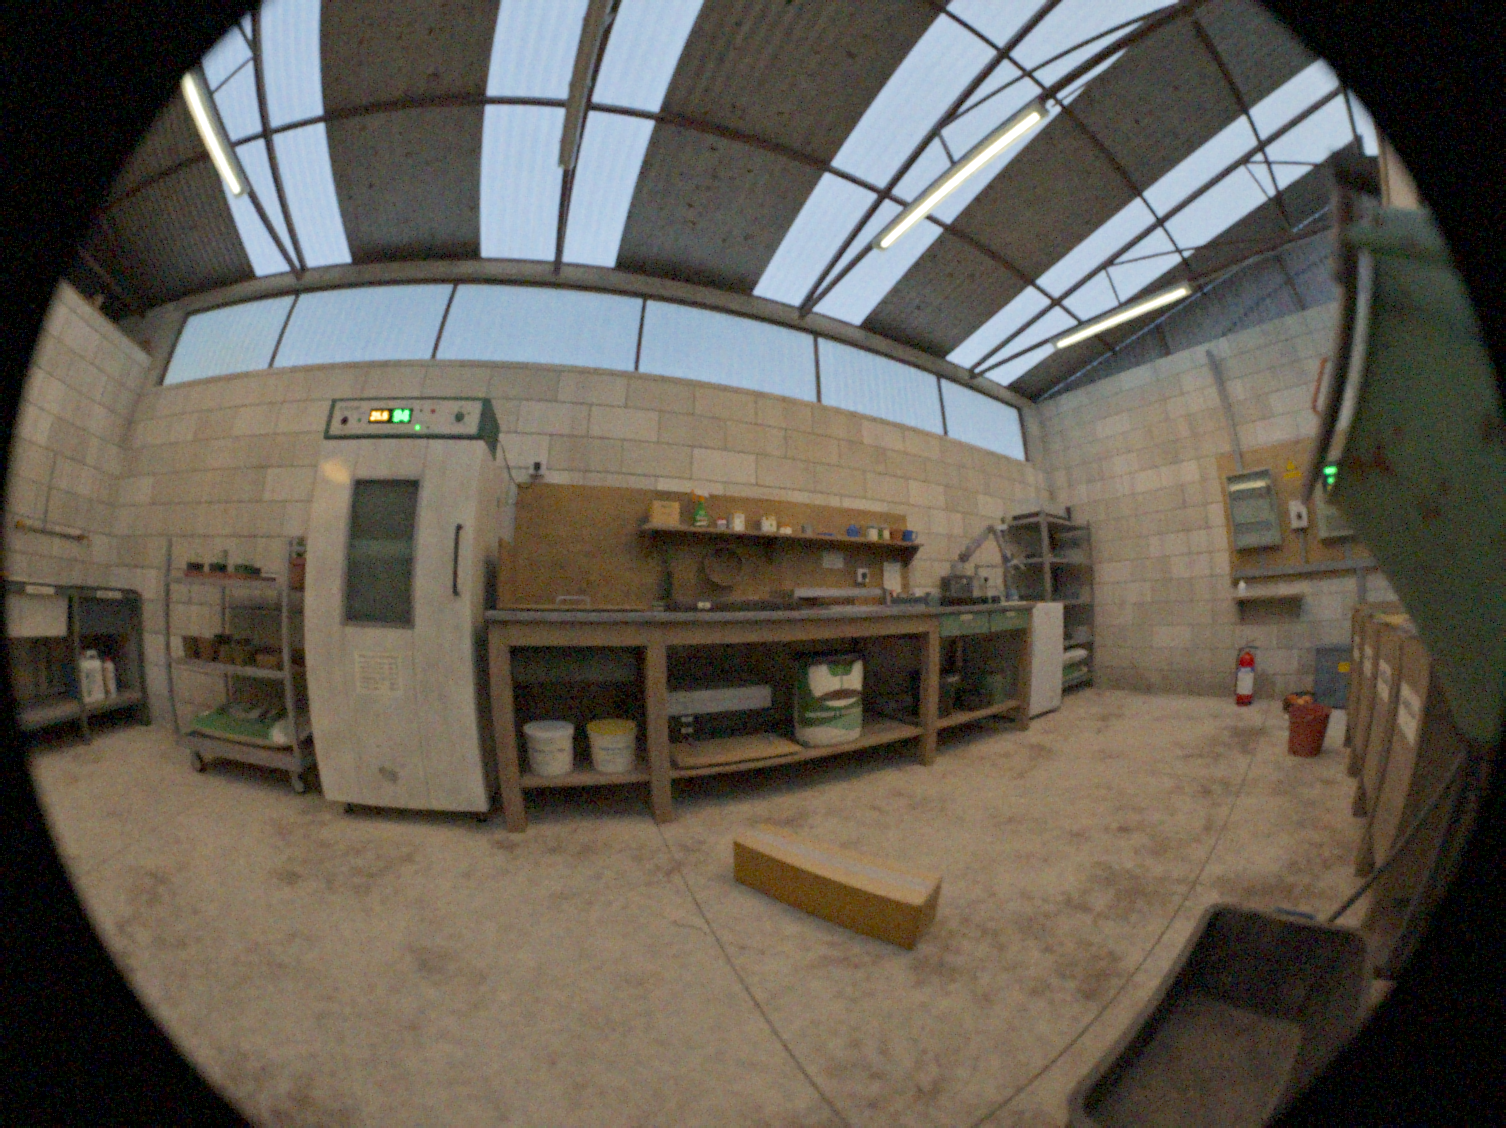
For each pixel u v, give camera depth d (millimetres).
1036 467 3953
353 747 1117
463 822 1329
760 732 2148
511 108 1180
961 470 3429
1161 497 2882
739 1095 406
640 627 1617
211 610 1222
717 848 1401
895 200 2008
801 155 1735
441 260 1926
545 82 1100
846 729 2017
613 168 1716
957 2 746
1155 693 2832
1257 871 565
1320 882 343
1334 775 703
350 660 1154
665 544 2386
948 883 1083
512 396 2102
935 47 1035
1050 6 570
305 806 1023
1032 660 2726
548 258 2232
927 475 3250
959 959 737
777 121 1543
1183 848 863
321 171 963
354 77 573
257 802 875
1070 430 3738
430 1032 385
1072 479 3762
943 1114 311
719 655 2491
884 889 899
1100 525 3486
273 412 1448
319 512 1127
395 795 1165
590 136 1481
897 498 3101
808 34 1036
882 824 1545
